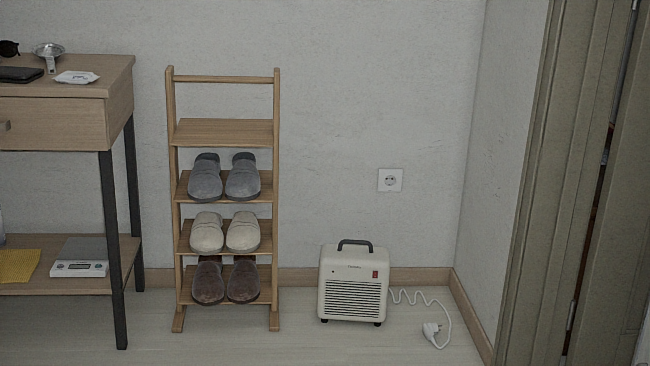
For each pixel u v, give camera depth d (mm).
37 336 2093
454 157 2286
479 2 2096
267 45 2096
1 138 1748
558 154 1673
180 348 2066
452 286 2404
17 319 2170
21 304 2248
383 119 2216
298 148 2231
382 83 2170
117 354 2028
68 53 2053
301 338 2137
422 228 2379
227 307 2279
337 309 2183
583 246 1786
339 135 2225
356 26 2095
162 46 2073
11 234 2243
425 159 2281
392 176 2305
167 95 1933
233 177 1999
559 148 1667
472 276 2216
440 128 2243
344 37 2105
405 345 2125
